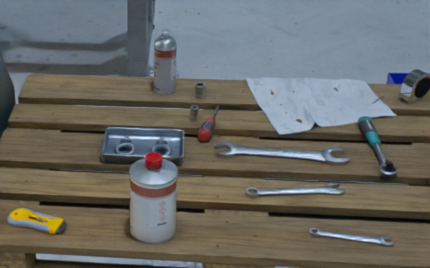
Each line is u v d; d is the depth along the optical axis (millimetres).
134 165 1685
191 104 2239
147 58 4293
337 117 2138
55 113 2203
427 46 4740
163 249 1690
